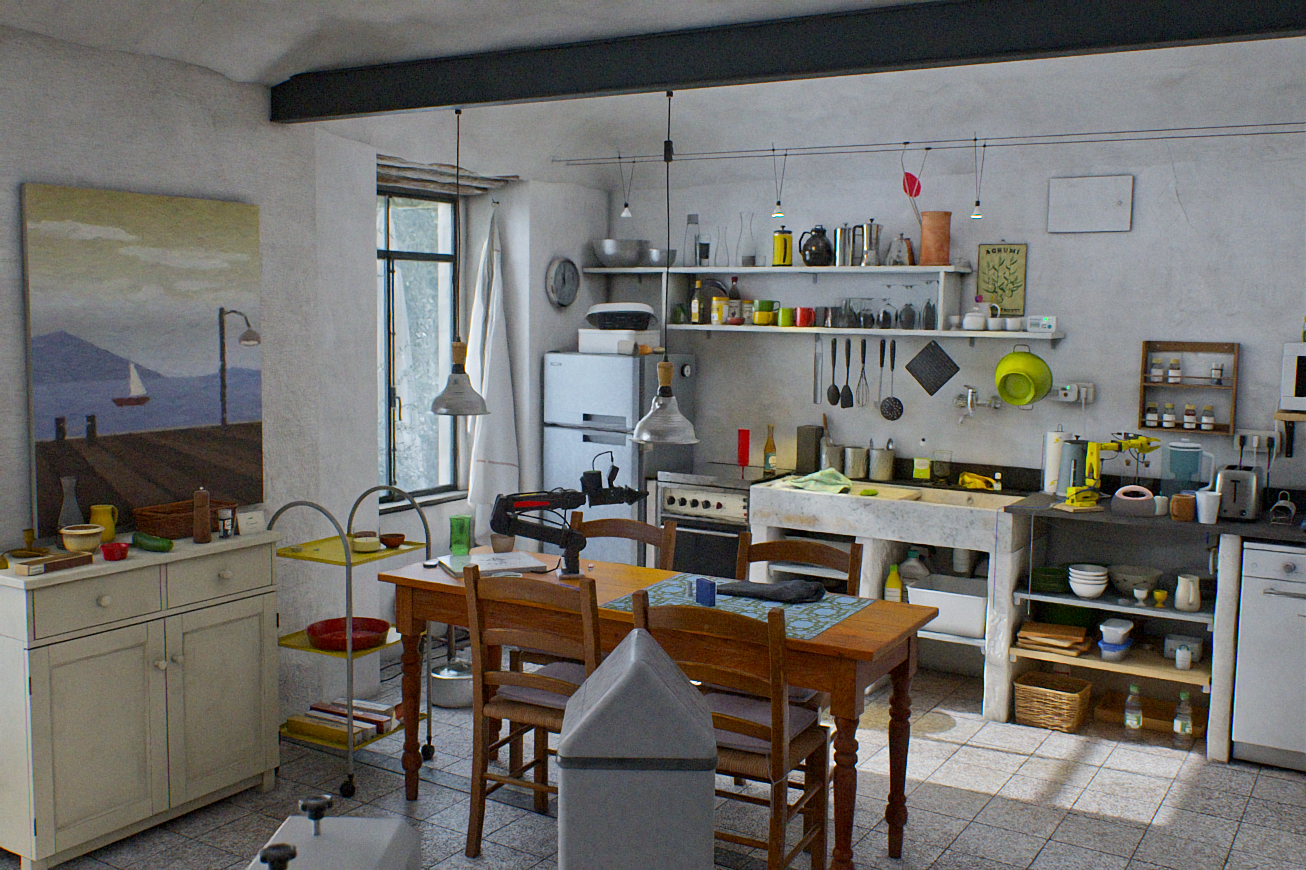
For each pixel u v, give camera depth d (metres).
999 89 5.160
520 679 3.658
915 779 4.428
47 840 3.522
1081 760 4.638
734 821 4.045
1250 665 4.517
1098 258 5.253
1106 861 3.788
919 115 5.447
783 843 3.291
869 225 5.592
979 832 3.985
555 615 3.791
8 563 3.613
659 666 2.998
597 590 3.897
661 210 6.377
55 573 3.491
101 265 3.961
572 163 6.201
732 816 4.084
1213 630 4.646
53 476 3.869
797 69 3.491
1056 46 3.135
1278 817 4.137
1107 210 5.208
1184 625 5.182
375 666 5.281
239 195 4.439
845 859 3.372
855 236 5.695
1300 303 4.863
